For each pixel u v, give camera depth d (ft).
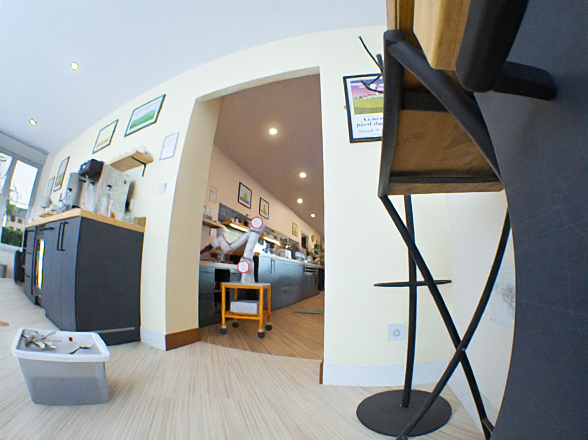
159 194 5.428
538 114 0.172
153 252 5.100
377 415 2.306
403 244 3.740
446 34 0.276
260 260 10.818
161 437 1.566
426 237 3.657
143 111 6.613
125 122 6.941
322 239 37.571
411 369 2.462
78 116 7.181
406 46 0.511
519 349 0.216
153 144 5.986
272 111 9.083
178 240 5.386
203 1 3.985
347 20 4.850
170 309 4.860
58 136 8.046
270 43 5.681
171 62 5.922
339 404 2.783
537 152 0.193
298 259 17.248
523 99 0.194
